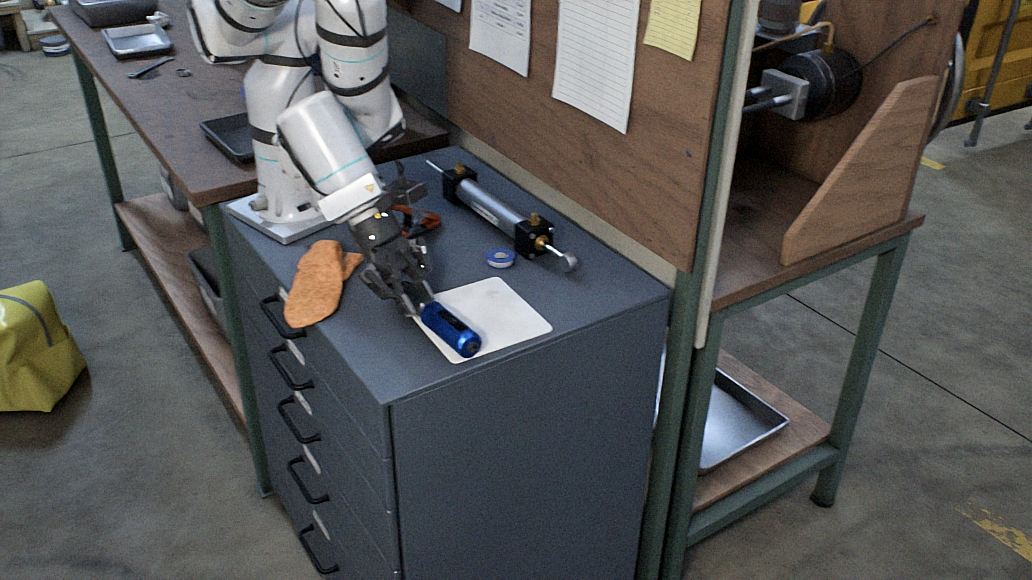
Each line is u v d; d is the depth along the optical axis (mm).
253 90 1572
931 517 2275
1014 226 3622
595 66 1527
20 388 2503
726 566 2132
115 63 2434
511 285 1544
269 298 1597
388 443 1333
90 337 2874
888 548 2187
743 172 2021
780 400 2321
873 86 1791
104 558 2122
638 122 1479
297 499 1984
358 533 1608
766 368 2793
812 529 2235
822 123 1923
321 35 1306
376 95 1409
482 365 1356
